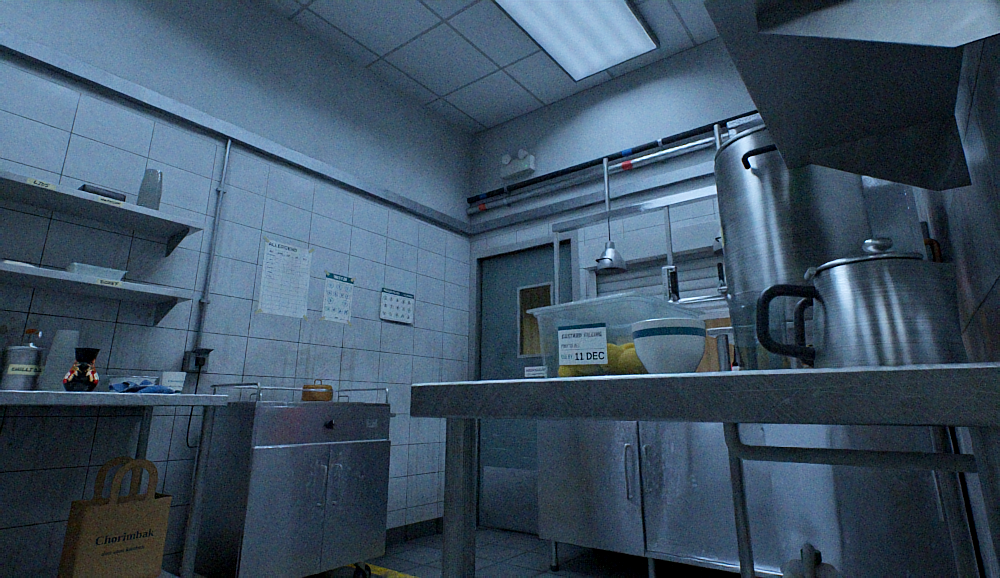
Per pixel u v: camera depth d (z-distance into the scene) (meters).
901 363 0.430
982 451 0.344
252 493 2.110
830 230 0.879
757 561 2.203
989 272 0.741
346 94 3.580
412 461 3.562
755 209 0.944
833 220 0.884
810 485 2.132
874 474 2.017
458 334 4.131
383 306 3.543
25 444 2.026
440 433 3.812
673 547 2.412
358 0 3.136
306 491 2.295
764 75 0.615
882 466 1.006
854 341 0.455
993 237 0.673
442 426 3.839
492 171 4.440
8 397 1.498
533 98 4.123
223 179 2.778
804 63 0.594
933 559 1.870
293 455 2.272
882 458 1.003
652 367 0.503
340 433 2.498
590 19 3.211
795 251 0.887
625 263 3.379
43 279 1.971
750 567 1.448
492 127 4.548
